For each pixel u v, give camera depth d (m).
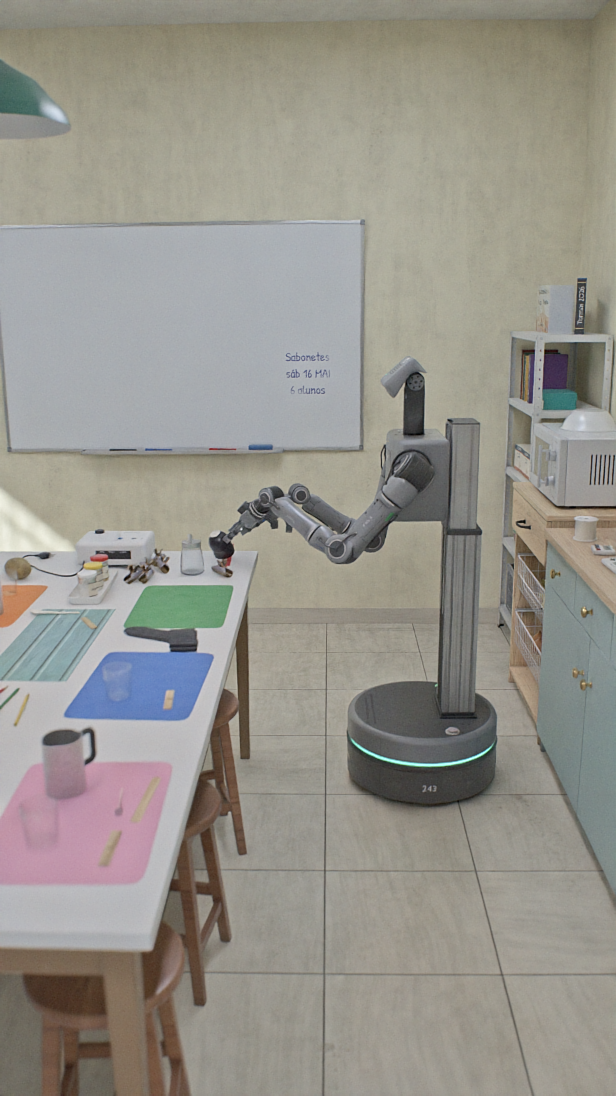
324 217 4.423
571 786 2.977
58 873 1.454
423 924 2.531
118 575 3.060
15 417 4.686
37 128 2.166
